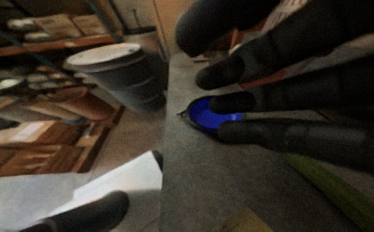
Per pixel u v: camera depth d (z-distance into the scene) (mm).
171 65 526
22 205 787
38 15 1398
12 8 1243
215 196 149
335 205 132
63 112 1107
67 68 1623
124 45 1003
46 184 877
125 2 1349
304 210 131
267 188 150
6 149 840
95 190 599
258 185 153
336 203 121
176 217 137
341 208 118
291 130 51
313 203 135
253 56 53
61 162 797
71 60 796
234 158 183
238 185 155
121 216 505
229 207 139
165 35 698
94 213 396
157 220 555
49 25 1141
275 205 137
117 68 742
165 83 1558
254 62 54
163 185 164
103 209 432
